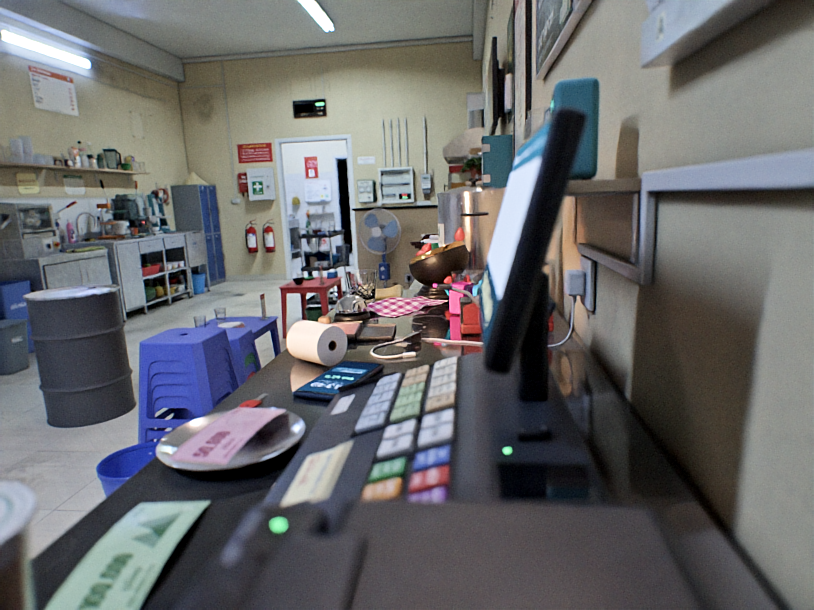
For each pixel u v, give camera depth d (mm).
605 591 184
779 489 364
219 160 8247
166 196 7649
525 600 181
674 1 447
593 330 915
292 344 917
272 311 6050
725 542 415
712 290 460
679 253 531
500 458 391
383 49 7651
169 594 385
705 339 475
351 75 7773
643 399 652
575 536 214
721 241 441
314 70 7818
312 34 7107
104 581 393
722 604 354
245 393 791
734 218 419
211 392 2183
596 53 856
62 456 2666
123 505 505
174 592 387
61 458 2645
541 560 201
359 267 5267
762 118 376
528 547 208
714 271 455
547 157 347
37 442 2843
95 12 5983
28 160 5280
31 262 4705
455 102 7684
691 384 508
